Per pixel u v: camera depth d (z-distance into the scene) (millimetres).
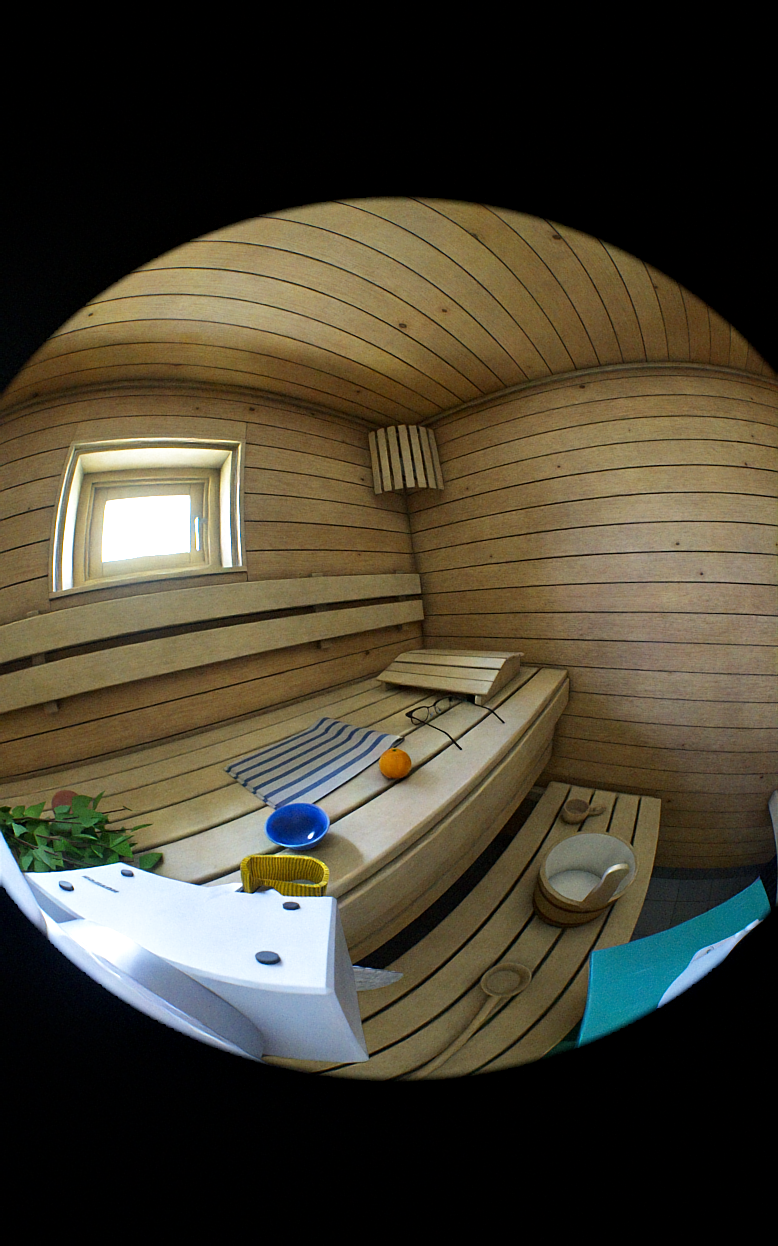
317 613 822
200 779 401
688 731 562
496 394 732
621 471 580
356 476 946
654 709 648
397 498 1103
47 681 296
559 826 650
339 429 869
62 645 332
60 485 273
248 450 650
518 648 954
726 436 265
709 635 501
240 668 700
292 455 756
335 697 838
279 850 268
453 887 913
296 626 773
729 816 379
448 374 646
